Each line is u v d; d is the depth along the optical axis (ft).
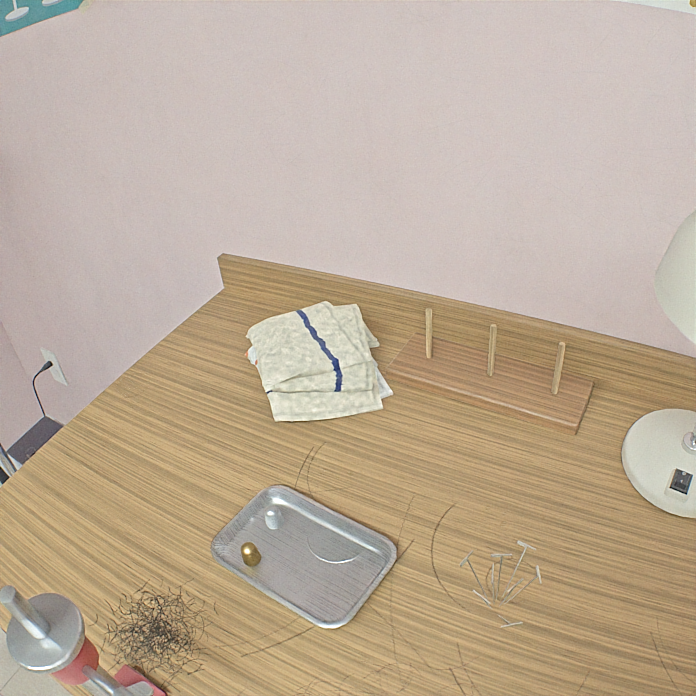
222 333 2.909
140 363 2.769
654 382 2.279
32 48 2.941
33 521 2.008
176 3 2.333
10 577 1.794
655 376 2.261
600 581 1.666
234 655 1.580
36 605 1.159
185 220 3.192
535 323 2.434
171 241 3.359
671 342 2.203
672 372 2.207
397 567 1.800
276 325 2.501
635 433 2.058
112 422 2.442
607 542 1.778
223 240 3.138
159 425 2.408
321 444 2.259
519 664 1.487
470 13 1.828
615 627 1.530
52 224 3.933
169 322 3.867
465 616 1.636
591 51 1.709
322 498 2.049
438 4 1.859
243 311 3.052
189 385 2.605
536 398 2.264
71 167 3.427
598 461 2.058
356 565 1.807
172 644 1.609
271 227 2.913
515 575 1.730
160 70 2.623
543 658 1.491
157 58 2.584
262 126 2.563
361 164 2.447
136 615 1.691
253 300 3.130
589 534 1.814
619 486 1.954
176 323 3.831
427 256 2.572
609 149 1.893
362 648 1.582
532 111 1.953
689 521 1.785
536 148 2.034
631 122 1.790
